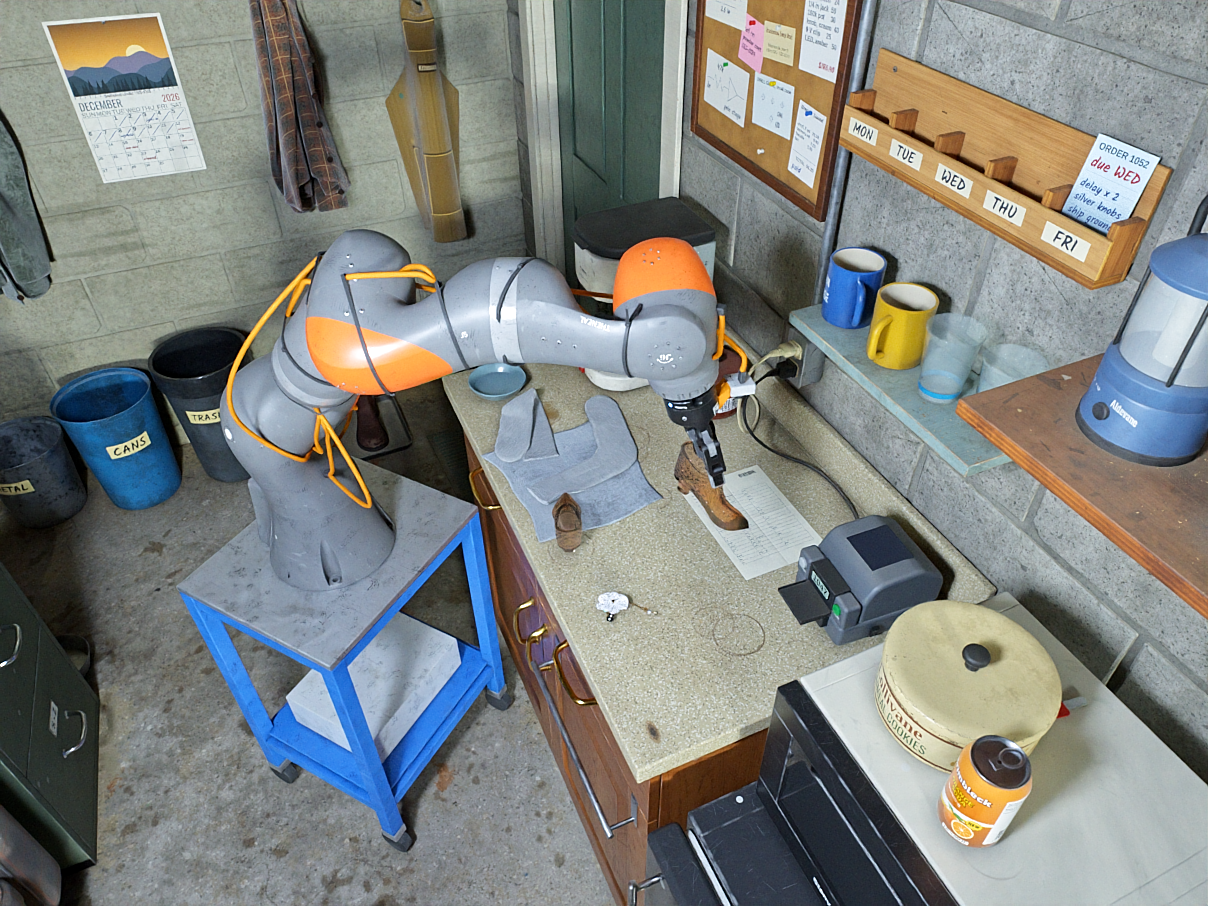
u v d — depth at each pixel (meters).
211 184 2.577
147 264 2.644
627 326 0.994
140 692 2.275
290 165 2.467
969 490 1.276
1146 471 0.768
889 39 1.177
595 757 1.538
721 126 1.618
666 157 1.856
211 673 2.319
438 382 3.338
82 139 2.371
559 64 2.500
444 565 2.612
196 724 2.201
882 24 1.181
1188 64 0.828
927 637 0.956
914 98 1.153
